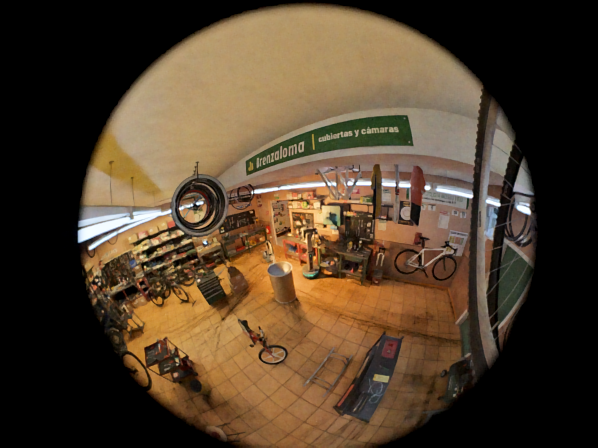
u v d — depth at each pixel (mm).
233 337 1733
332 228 3752
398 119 346
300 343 1770
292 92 309
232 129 512
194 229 1161
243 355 1395
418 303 2047
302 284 3450
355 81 225
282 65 156
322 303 2733
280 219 7514
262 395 707
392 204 2672
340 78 222
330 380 1022
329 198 3686
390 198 2658
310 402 654
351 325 2048
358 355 1388
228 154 906
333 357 1335
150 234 2081
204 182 1168
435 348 847
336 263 3835
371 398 356
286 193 4651
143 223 1926
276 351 1586
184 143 420
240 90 231
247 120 466
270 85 247
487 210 850
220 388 593
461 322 876
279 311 2545
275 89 276
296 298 2944
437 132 257
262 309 2579
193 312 2054
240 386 772
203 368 830
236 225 5323
